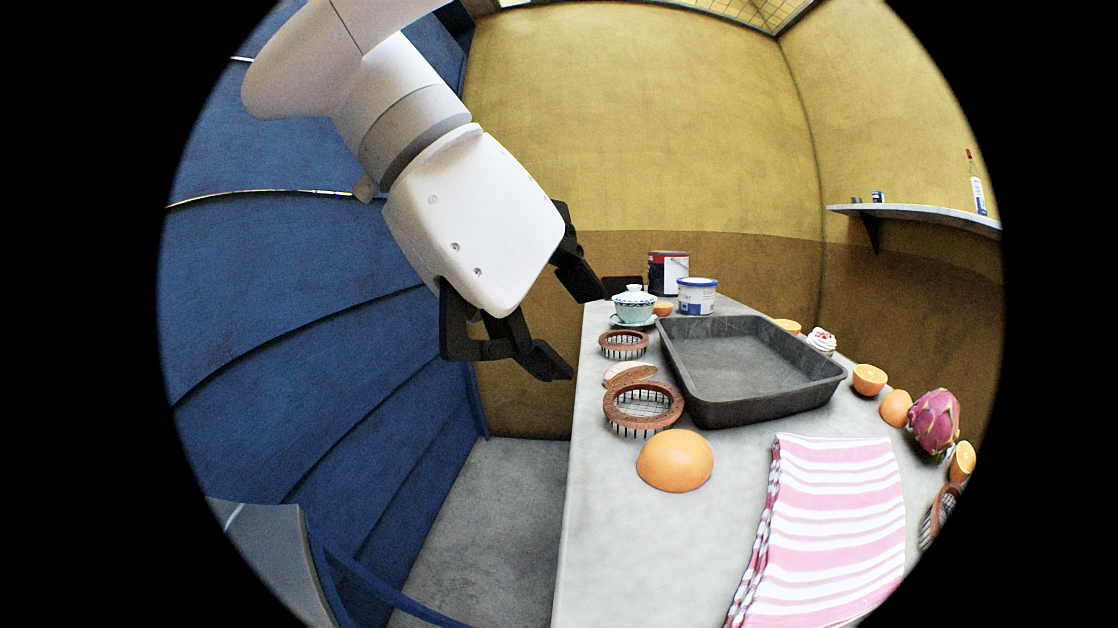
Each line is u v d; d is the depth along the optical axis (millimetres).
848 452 128
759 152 1016
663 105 998
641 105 1005
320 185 383
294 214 320
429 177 114
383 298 713
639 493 181
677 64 930
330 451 383
